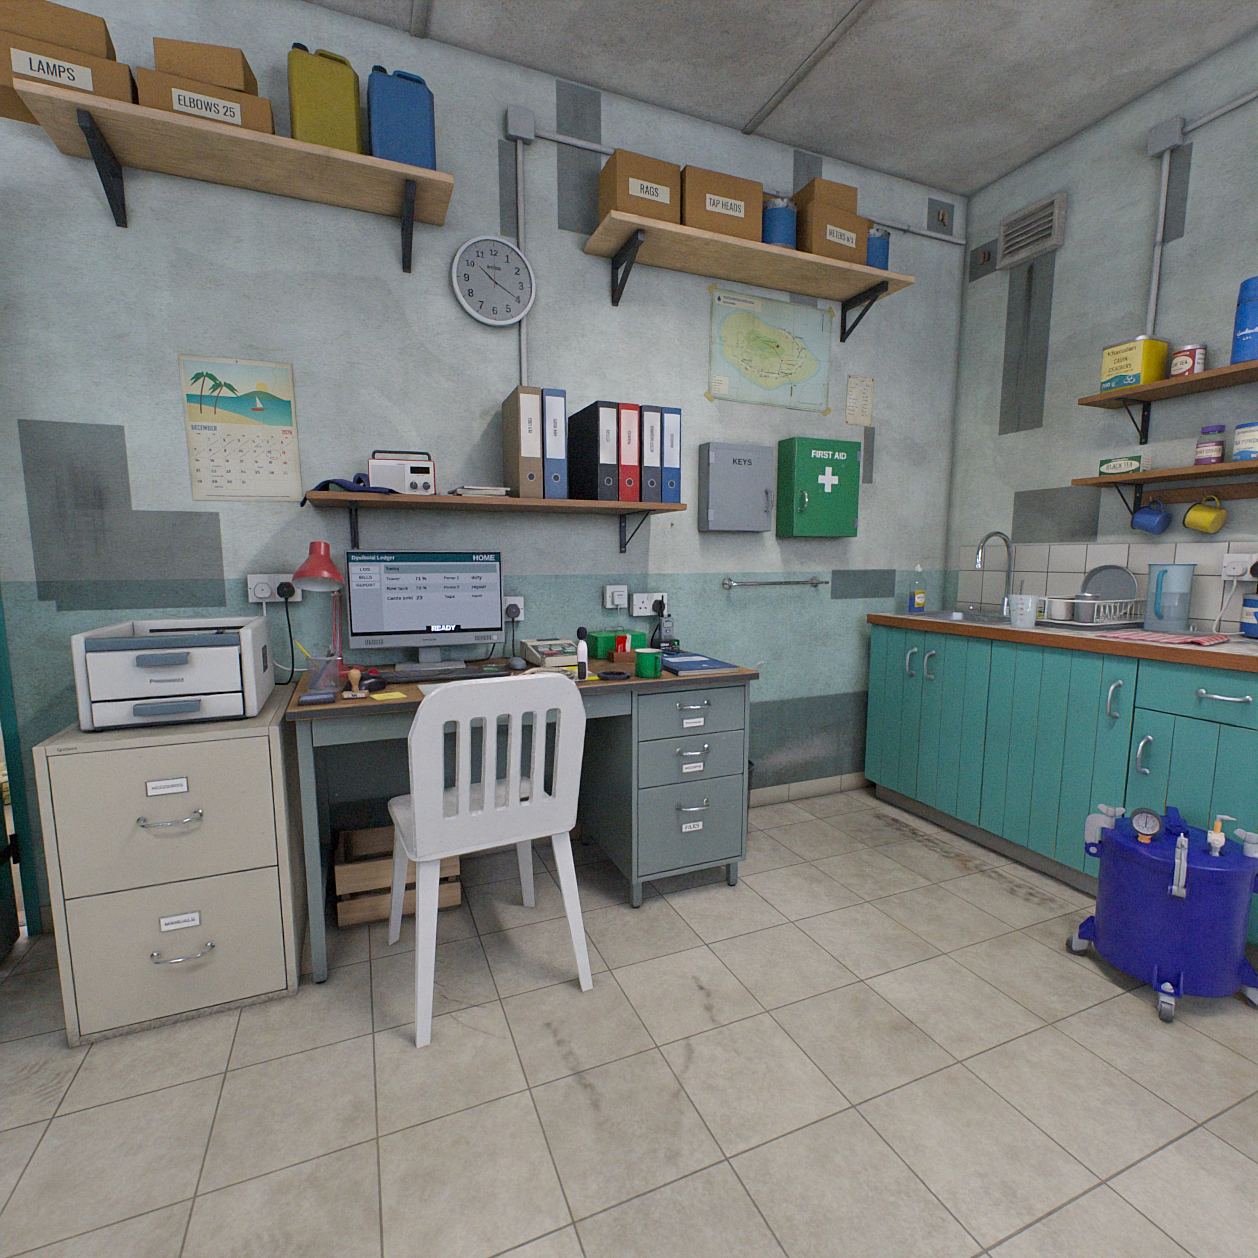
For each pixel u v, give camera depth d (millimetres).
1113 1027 1533
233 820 1547
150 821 1481
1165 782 1862
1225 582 2142
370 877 1950
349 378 2067
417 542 2205
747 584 2648
